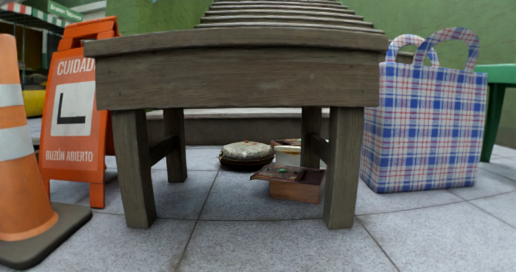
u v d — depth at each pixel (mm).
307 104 445
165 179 852
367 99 444
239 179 865
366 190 729
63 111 621
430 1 1884
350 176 493
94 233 470
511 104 1152
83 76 636
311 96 443
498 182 672
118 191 720
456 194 629
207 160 1114
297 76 436
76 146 608
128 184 492
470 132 643
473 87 615
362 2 3413
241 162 936
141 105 442
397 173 681
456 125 646
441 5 1743
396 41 780
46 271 320
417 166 673
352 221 512
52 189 686
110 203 630
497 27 1186
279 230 526
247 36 404
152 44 404
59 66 641
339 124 474
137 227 511
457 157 660
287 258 425
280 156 979
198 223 555
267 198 702
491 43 1268
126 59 427
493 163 899
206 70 433
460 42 1592
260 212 615
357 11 3642
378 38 405
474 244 378
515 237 359
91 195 591
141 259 404
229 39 405
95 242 437
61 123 616
